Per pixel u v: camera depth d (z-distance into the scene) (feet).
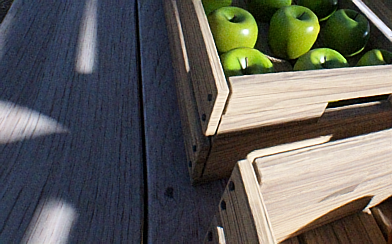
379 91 1.038
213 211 0.900
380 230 0.973
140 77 1.259
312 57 1.231
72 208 0.825
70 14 1.371
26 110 0.985
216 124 0.796
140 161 0.954
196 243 0.830
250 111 0.821
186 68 1.043
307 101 0.902
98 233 0.800
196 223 0.864
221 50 1.232
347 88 0.947
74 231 0.797
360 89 0.981
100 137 0.975
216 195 0.938
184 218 0.865
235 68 1.045
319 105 0.942
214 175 0.951
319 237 0.895
